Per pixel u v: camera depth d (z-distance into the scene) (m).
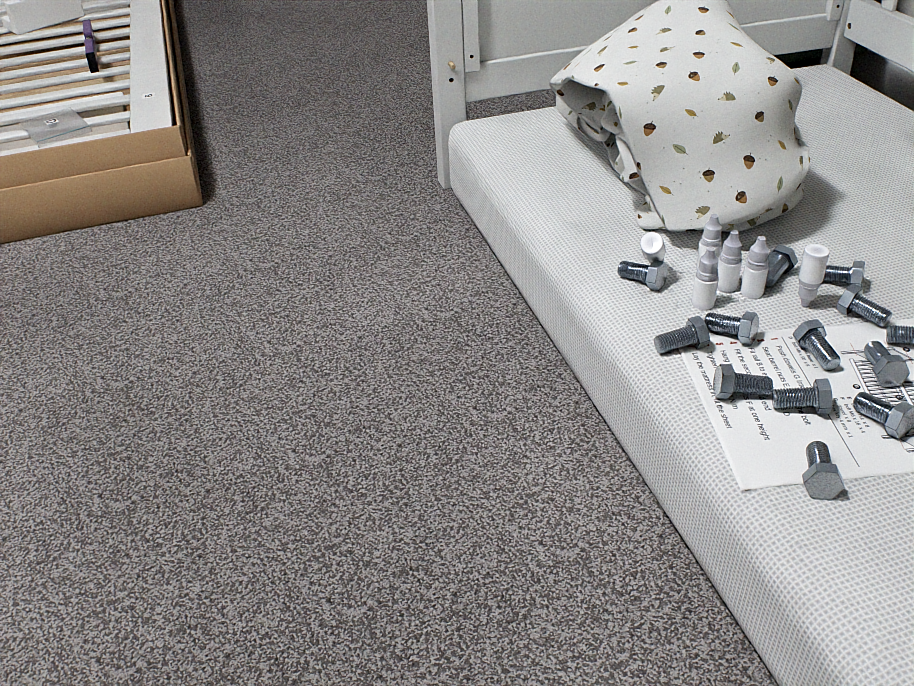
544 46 1.380
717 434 0.793
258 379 1.090
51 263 1.331
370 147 1.600
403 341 1.139
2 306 1.244
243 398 1.063
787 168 1.003
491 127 1.335
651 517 0.890
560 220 1.107
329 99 1.789
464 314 1.180
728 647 0.768
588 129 1.231
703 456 0.784
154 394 1.076
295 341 1.149
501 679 0.754
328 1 2.330
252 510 0.920
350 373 1.092
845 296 0.913
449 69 1.341
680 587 0.821
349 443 0.994
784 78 0.978
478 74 1.367
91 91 1.650
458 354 1.113
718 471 0.768
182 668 0.774
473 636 0.790
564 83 1.219
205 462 0.979
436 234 1.347
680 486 0.818
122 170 1.376
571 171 1.210
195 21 2.251
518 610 0.810
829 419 0.802
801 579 0.673
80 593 0.843
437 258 1.293
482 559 0.858
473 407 1.033
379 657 0.776
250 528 0.901
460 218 1.382
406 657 0.775
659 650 0.770
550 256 1.057
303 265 1.294
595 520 0.890
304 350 1.133
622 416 0.920
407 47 2.015
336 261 1.298
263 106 1.777
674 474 0.825
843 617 0.641
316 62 1.964
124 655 0.786
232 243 1.353
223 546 0.883
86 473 0.972
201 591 0.840
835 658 0.629
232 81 1.896
